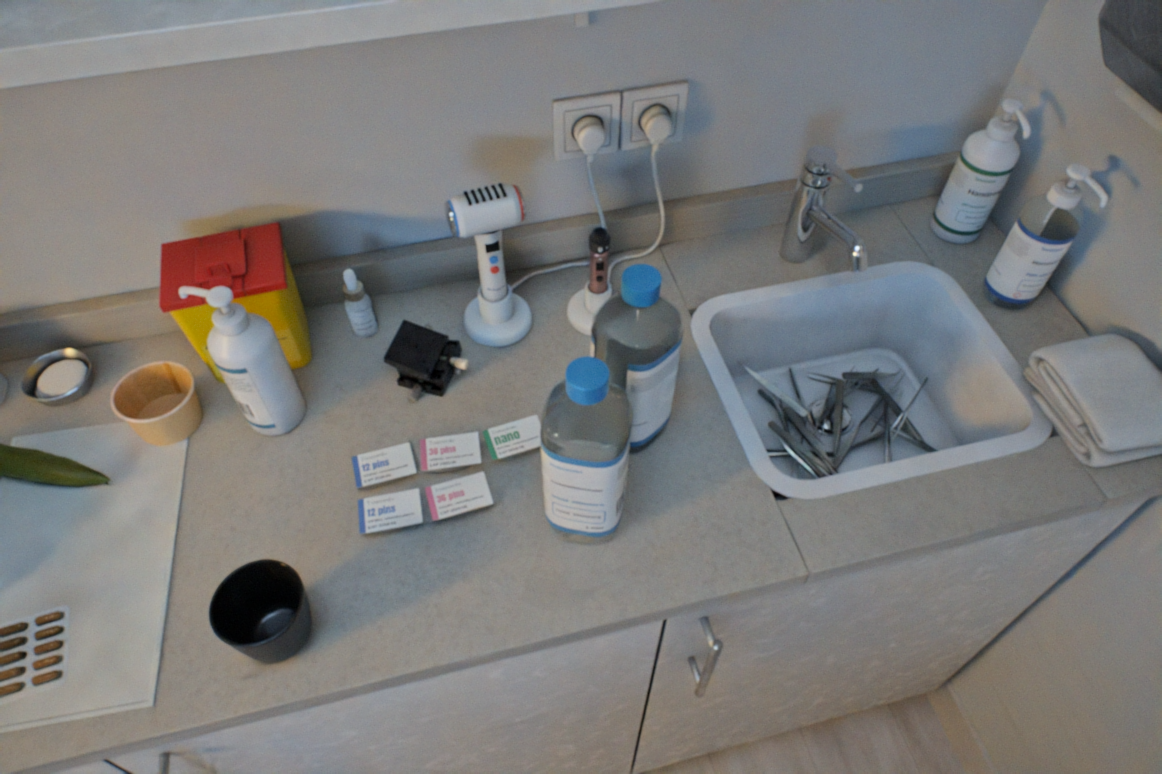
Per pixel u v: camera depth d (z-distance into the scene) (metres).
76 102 0.827
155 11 0.620
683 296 1.099
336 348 1.044
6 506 0.902
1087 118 1.004
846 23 0.981
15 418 0.978
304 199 0.983
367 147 0.950
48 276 0.978
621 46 0.930
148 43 0.609
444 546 0.874
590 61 0.935
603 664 0.951
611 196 1.100
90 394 0.999
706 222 1.148
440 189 1.021
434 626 0.820
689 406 0.987
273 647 0.742
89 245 0.959
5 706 0.771
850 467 1.090
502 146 0.995
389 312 1.082
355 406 0.988
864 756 1.587
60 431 0.964
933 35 1.026
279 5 0.625
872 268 1.125
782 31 0.967
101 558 0.864
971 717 1.530
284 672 0.792
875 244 1.161
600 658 0.932
